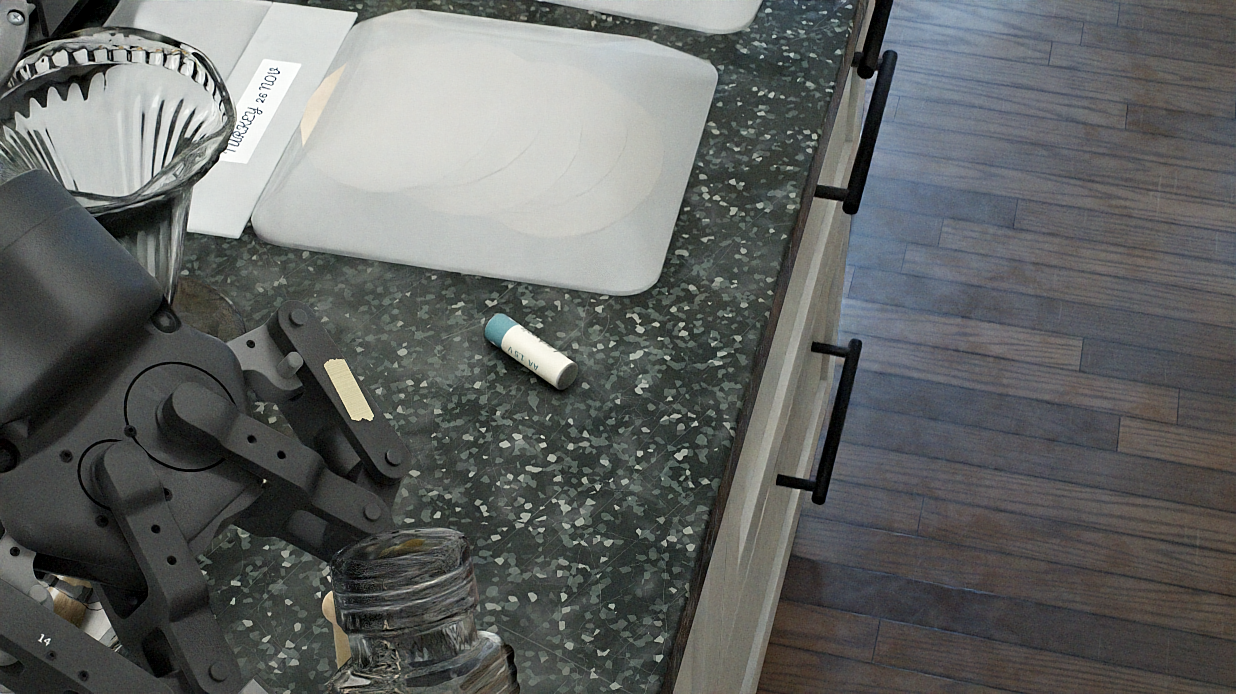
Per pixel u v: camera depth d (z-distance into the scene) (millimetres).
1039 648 1988
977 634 2000
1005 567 2063
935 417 2216
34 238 510
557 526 884
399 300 989
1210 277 2385
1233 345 2301
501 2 1174
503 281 1000
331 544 563
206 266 1006
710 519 891
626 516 889
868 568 2060
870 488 2140
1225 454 2179
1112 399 2238
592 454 916
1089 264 2400
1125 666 1973
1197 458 2174
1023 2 2794
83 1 1147
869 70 1336
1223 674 1967
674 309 986
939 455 2175
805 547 2080
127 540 514
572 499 896
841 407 1693
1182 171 2528
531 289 995
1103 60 2697
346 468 582
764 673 1964
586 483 903
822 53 1140
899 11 2776
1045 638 1997
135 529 511
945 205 2477
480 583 861
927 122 2597
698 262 1011
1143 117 2607
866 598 2032
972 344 2300
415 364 957
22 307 502
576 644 838
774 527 1797
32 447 513
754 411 1455
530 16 1164
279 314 569
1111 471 2160
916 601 2030
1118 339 2307
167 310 555
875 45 1351
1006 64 2689
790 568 2060
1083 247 2422
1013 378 2261
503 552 873
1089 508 2121
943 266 2396
